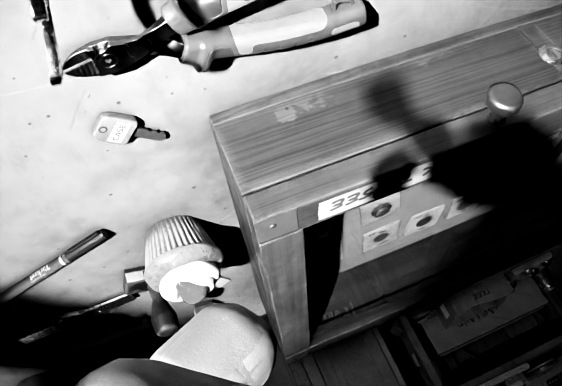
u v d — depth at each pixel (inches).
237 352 3.89
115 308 23.07
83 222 17.08
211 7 11.24
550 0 16.88
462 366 96.45
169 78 13.54
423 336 91.02
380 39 15.40
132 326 24.57
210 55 12.23
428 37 16.15
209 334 3.93
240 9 12.60
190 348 3.83
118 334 24.32
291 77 15.31
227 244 22.18
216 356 3.82
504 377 75.95
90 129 13.88
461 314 90.56
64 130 13.54
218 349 3.85
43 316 21.17
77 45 11.61
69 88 12.50
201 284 17.97
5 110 12.23
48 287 19.50
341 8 12.66
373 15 14.47
